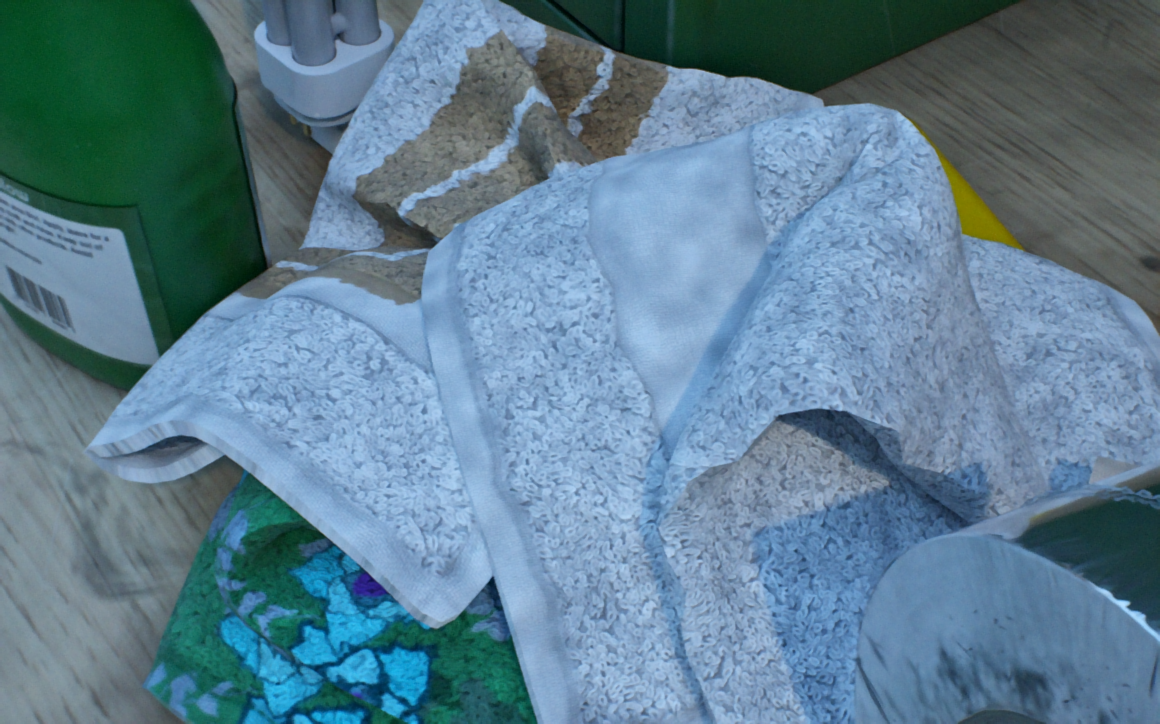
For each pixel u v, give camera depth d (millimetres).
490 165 376
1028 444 326
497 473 296
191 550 337
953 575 208
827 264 286
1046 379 337
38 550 337
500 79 367
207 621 308
